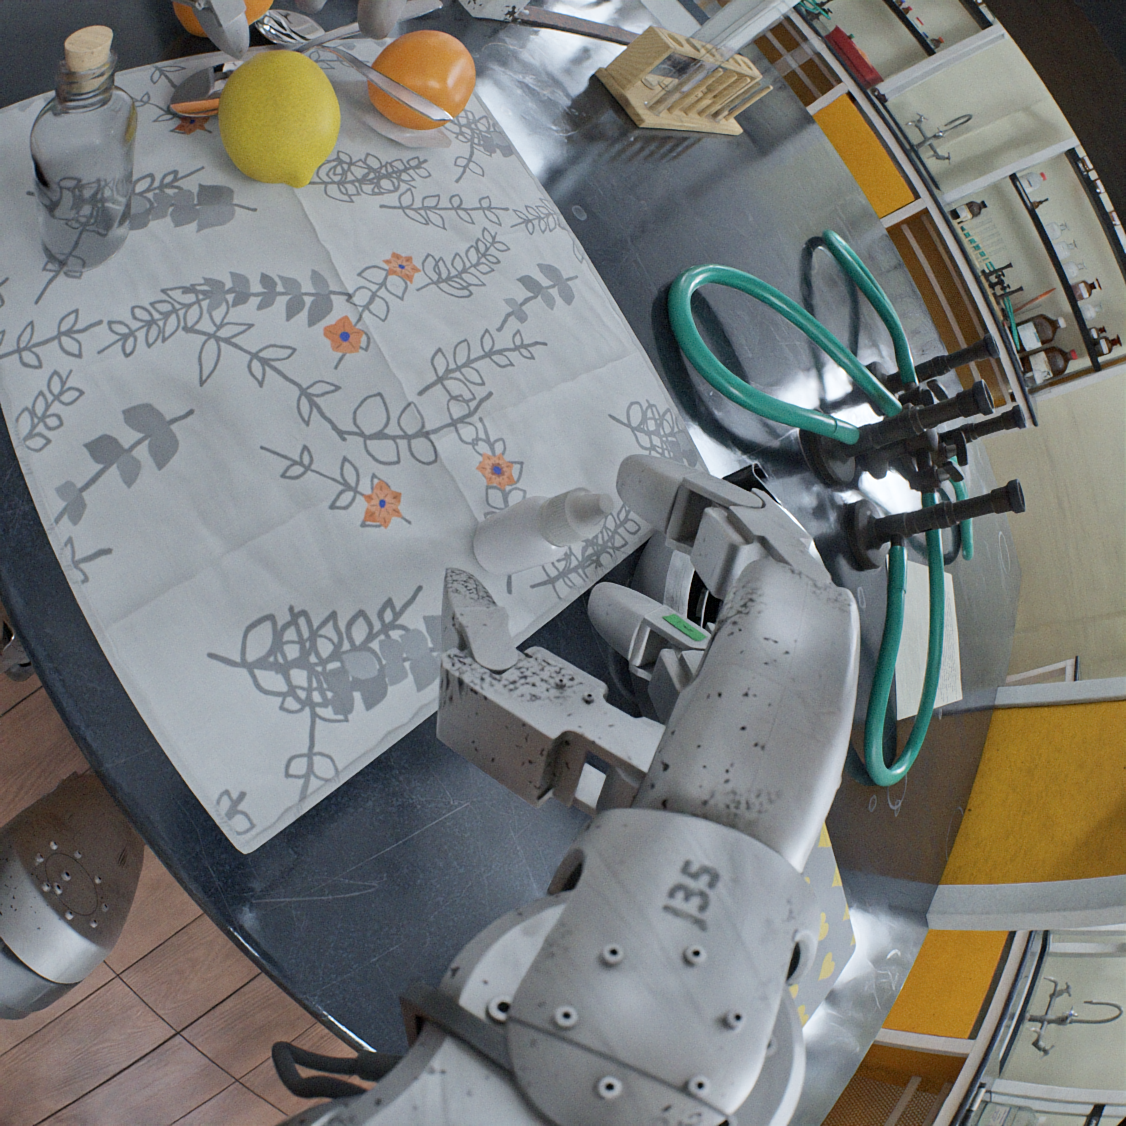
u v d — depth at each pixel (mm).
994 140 1653
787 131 642
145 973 623
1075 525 2241
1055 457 2195
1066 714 554
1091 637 2319
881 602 456
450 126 280
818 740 103
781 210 523
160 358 177
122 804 147
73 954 176
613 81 382
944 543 598
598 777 142
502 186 293
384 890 190
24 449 142
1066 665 1660
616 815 93
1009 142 1607
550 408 280
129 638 158
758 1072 56
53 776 633
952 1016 899
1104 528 2114
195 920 709
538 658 145
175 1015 625
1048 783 492
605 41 418
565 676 141
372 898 187
